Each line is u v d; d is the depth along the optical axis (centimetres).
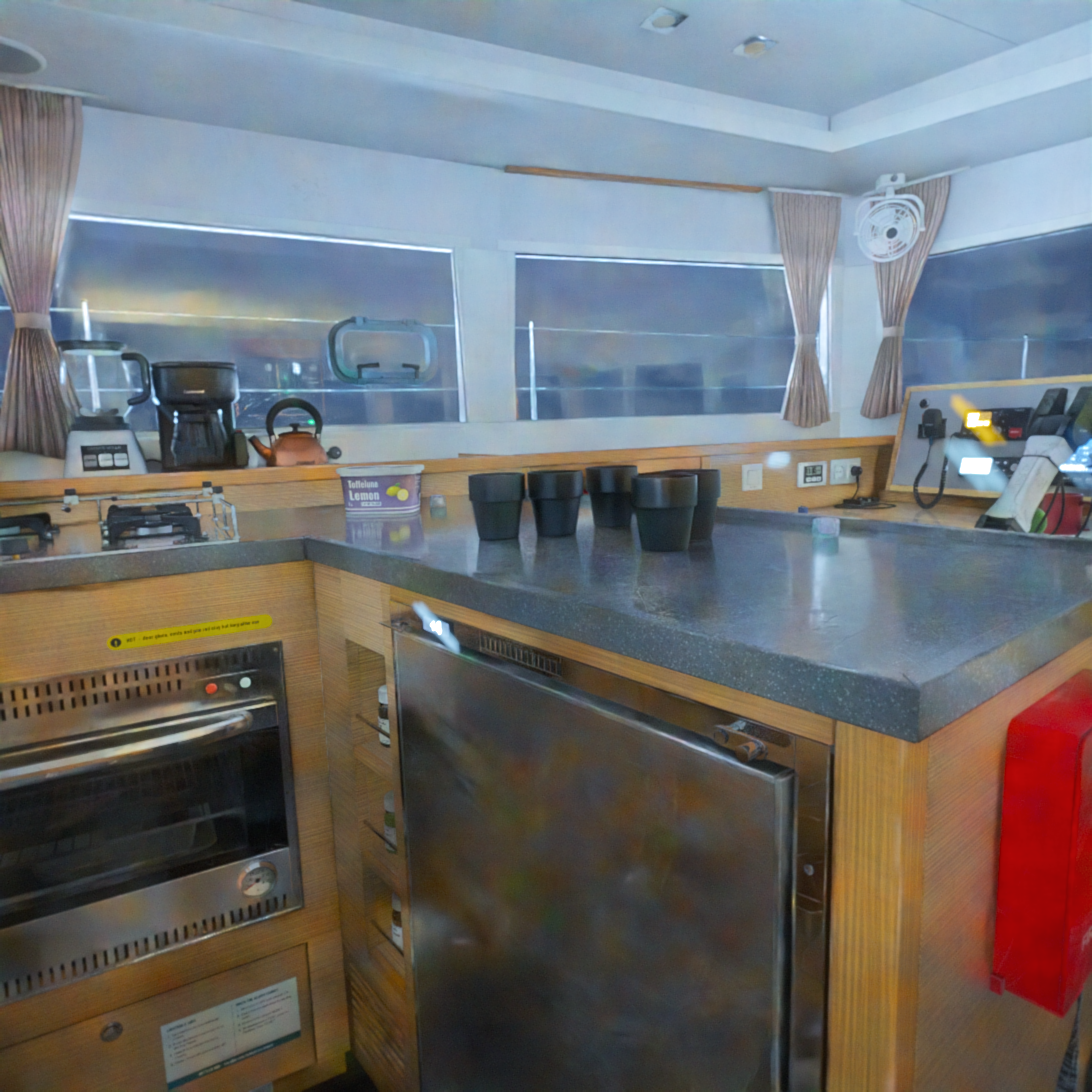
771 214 262.4
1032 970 55.1
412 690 89.4
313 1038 122.5
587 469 120.2
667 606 68.0
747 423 269.8
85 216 181.0
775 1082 53.1
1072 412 144.3
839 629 58.9
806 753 49.2
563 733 67.6
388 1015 109.5
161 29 144.6
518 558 95.1
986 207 241.7
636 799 61.0
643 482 94.3
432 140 205.4
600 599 71.5
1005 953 56.5
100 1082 105.6
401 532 122.6
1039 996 55.0
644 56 186.9
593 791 65.2
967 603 65.7
